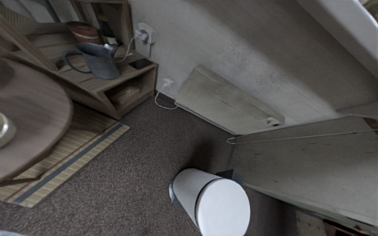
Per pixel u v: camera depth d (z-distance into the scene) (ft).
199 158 2.893
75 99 2.198
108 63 1.304
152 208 2.021
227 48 1.502
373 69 0.973
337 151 1.557
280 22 1.115
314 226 3.418
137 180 2.125
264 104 2.001
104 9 1.621
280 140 2.406
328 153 1.618
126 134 2.431
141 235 1.803
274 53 1.364
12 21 1.716
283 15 1.068
